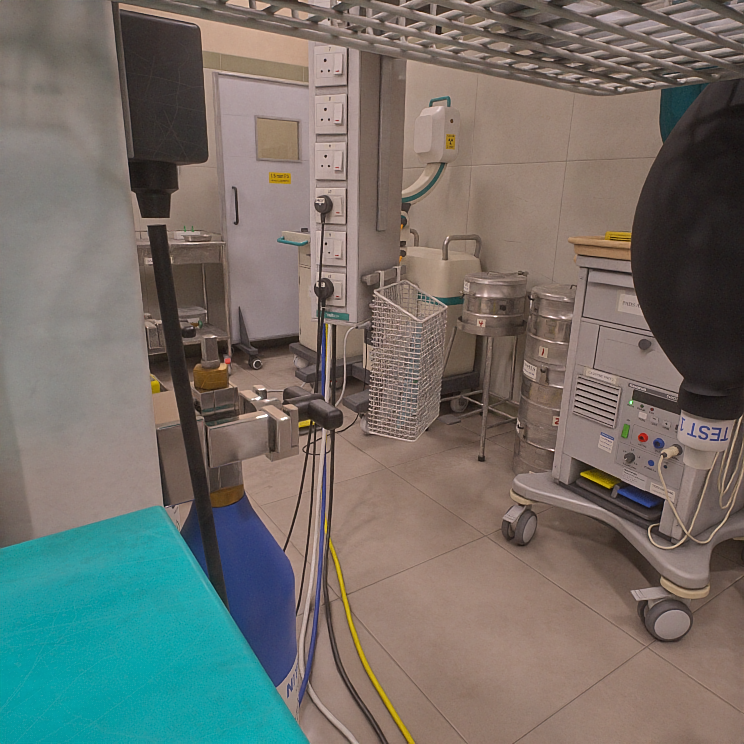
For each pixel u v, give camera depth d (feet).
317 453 8.424
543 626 5.103
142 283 12.159
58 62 0.562
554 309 6.869
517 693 4.407
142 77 0.665
